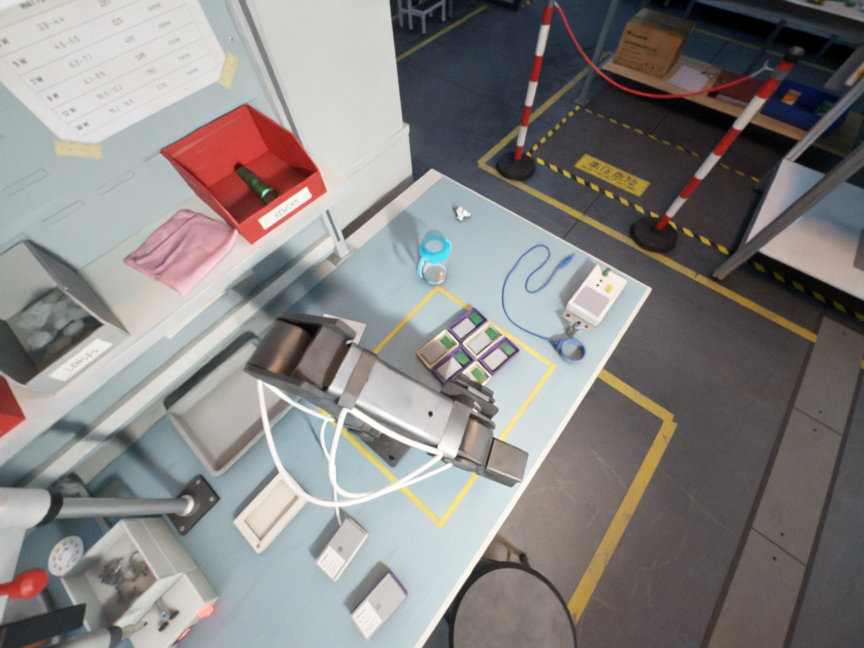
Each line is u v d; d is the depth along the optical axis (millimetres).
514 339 808
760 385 1526
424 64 2871
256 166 586
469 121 2483
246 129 555
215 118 524
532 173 2188
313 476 679
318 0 634
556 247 935
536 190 2133
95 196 463
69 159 422
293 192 508
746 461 1380
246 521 638
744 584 1191
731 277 1800
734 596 1176
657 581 1205
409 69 2839
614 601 1182
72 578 537
